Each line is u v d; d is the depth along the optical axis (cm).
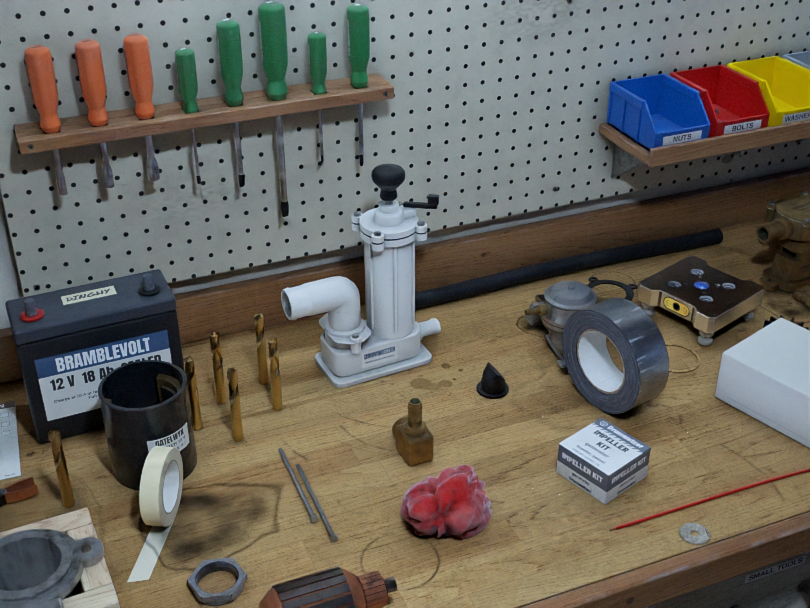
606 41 145.7
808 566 124.3
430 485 113.0
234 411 123.8
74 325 120.0
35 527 105.2
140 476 117.7
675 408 131.5
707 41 152.3
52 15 116.5
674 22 148.5
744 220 173.2
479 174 148.3
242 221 137.7
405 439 121.2
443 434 127.3
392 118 138.8
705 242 165.6
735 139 145.5
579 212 161.6
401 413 130.8
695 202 167.2
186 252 136.7
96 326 121.2
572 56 144.8
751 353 129.7
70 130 119.1
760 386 127.1
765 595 123.8
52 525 105.4
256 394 134.2
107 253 132.6
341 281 131.3
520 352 142.0
